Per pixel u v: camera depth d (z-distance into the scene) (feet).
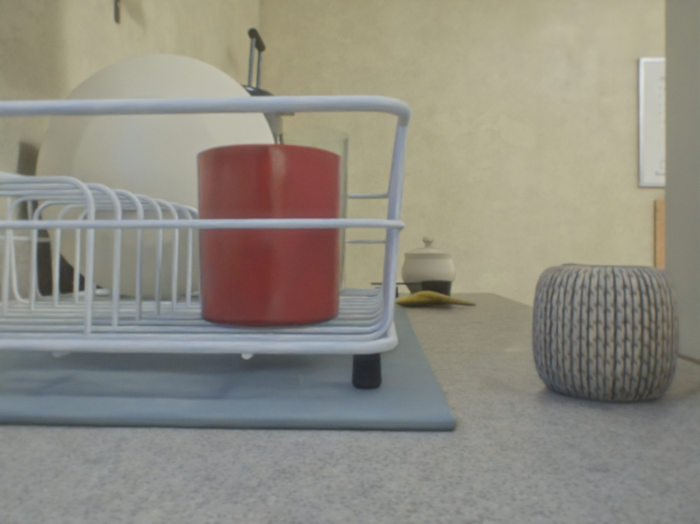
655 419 0.789
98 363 1.094
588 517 0.497
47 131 1.630
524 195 7.122
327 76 7.209
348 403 0.803
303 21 7.213
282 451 0.667
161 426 0.758
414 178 7.178
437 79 7.150
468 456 0.649
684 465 0.617
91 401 0.812
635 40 7.037
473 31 7.122
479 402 0.885
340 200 1.068
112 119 1.556
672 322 0.876
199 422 0.751
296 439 0.710
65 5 2.741
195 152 1.543
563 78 7.082
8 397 0.833
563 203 7.102
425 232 7.181
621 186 7.068
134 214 1.543
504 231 7.138
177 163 1.544
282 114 2.526
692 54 2.647
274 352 0.818
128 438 0.713
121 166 1.550
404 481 0.579
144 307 1.415
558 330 0.900
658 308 0.858
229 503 0.527
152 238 1.539
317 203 0.998
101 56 3.105
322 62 7.210
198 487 0.564
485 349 1.372
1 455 0.650
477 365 1.177
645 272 0.872
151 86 1.572
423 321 1.938
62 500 0.532
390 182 1.621
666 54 2.884
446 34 7.137
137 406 0.786
